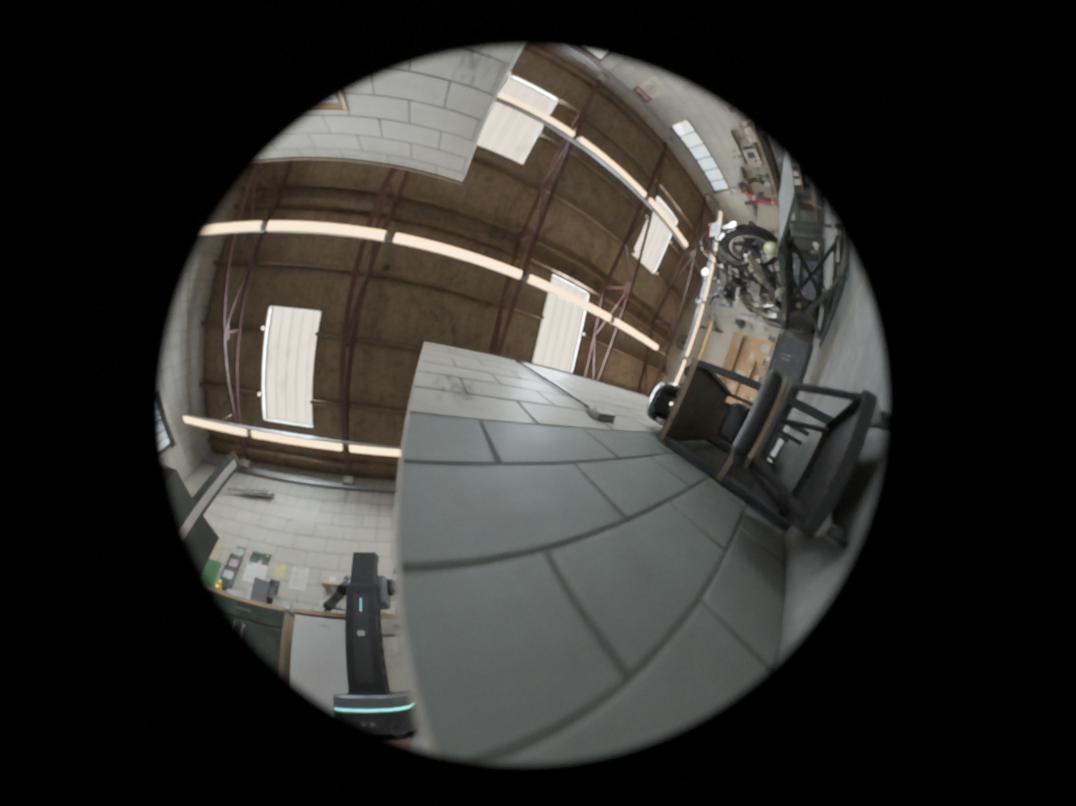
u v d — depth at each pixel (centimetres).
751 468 48.3
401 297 262.2
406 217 216.1
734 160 140.5
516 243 296.6
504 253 309.7
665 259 407.9
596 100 138.1
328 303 212.7
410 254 247.8
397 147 72.0
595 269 383.2
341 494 242.1
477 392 89.0
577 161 231.4
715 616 16.9
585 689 9.7
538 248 327.7
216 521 78.4
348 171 139.8
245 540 96.0
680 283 466.5
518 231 289.3
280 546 125.0
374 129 48.7
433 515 28.6
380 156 78.2
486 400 83.6
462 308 307.7
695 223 355.3
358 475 289.9
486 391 94.0
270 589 69.2
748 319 333.8
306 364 221.8
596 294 405.5
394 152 76.9
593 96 122.3
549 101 142.2
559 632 16.5
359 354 255.1
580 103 144.1
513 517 33.6
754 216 218.8
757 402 33.8
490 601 18.9
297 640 45.0
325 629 66.5
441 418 58.5
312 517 184.4
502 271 208.7
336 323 226.9
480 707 7.2
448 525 27.9
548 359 408.2
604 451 70.9
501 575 22.8
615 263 365.2
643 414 165.7
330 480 252.5
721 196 260.8
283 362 200.8
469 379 104.0
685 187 284.5
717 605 18.7
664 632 15.9
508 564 24.7
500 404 84.2
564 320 402.3
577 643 15.2
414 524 25.8
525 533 30.9
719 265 154.1
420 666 9.6
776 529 40.9
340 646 61.6
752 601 17.3
